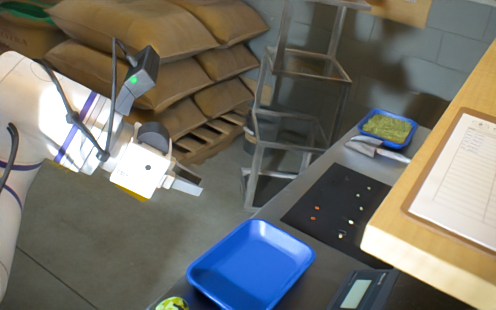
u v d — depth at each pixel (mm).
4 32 3189
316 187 1290
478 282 337
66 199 2507
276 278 954
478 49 2874
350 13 3240
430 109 3063
